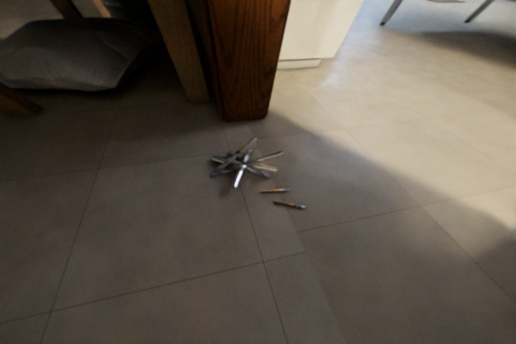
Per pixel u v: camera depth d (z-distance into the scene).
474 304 0.230
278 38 0.280
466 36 1.098
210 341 0.201
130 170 0.355
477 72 0.732
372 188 0.343
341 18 0.546
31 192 0.317
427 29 1.187
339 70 0.706
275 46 0.291
